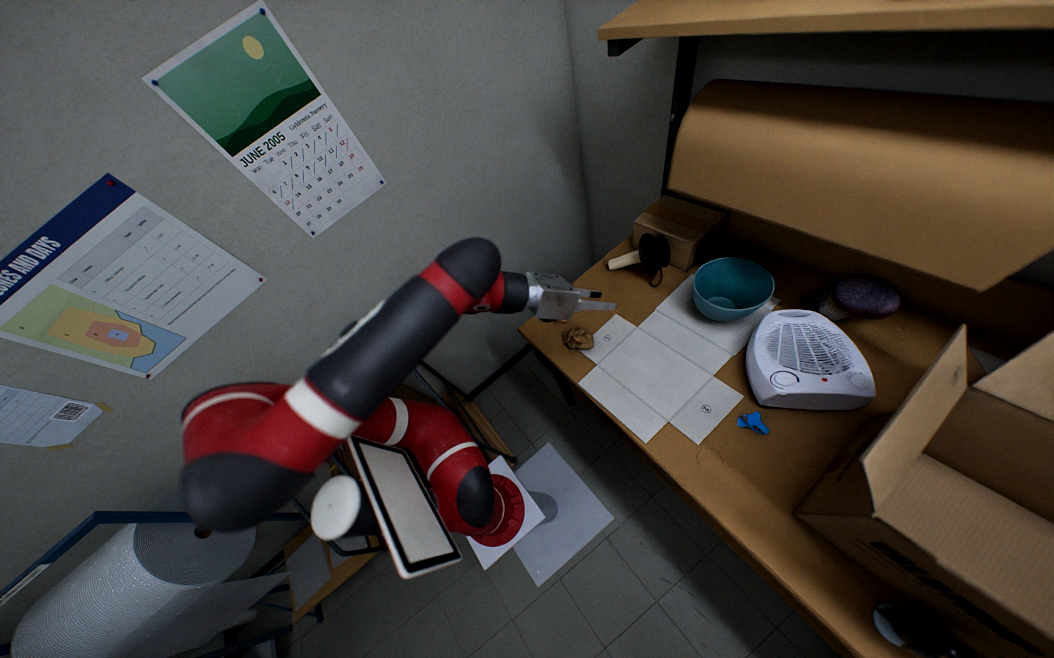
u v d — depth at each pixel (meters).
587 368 0.871
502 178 1.105
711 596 1.139
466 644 1.334
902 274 0.631
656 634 1.140
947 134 0.348
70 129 0.513
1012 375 0.375
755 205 0.560
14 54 0.439
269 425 0.289
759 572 0.991
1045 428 0.369
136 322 0.743
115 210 0.607
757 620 1.062
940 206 0.370
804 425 0.626
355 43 0.660
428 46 0.738
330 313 1.053
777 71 0.592
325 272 0.955
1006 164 0.319
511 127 0.998
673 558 1.239
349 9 0.620
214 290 0.802
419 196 0.975
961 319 0.597
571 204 1.392
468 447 0.627
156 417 0.918
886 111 0.385
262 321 0.933
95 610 0.770
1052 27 0.233
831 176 0.442
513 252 1.379
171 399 0.912
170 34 0.513
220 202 0.701
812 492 0.556
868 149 0.400
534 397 1.836
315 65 0.647
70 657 0.773
